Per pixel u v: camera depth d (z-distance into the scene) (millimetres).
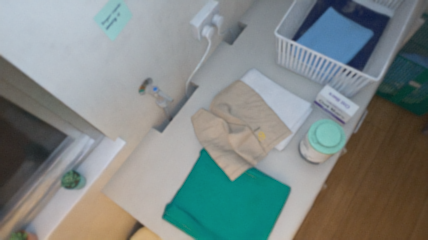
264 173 1003
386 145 1954
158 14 763
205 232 930
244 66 1174
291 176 1011
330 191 1859
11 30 465
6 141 2075
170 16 814
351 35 1175
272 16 1258
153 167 1039
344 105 992
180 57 992
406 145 1949
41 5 484
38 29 503
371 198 1836
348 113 981
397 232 1761
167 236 955
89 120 755
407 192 1841
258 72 1137
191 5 875
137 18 702
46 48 536
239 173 984
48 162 843
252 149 1035
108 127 847
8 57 484
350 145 1962
